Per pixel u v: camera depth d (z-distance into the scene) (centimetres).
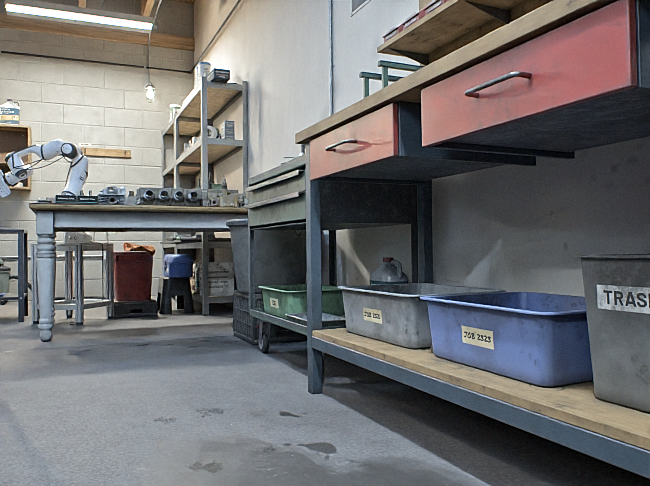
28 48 574.3
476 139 127.8
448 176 212.2
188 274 448.6
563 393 106.0
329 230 293.6
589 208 154.3
